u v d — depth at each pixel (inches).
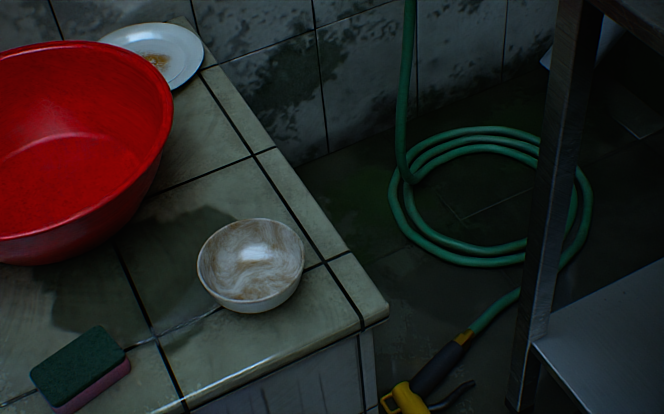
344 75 61.90
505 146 65.25
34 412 33.90
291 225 39.60
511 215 60.47
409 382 50.86
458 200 61.83
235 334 35.65
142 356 35.30
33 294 38.08
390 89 64.96
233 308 34.85
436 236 58.85
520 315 43.58
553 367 42.98
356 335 37.45
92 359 34.00
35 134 44.96
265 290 36.38
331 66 60.72
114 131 44.50
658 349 43.17
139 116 43.35
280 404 38.20
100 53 43.15
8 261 37.55
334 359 37.88
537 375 47.01
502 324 54.23
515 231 59.36
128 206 37.85
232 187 41.65
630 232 58.48
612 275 56.13
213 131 44.62
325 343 35.62
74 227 36.02
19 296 38.07
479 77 68.63
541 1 66.39
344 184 63.94
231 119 45.16
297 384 37.79
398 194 62.75
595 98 68.13
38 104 44.80
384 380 52.19
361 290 36.66
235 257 37.56
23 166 43.87
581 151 64.24
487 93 69.68
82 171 43.22
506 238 59.00
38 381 33.51
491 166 63.91
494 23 65.55
